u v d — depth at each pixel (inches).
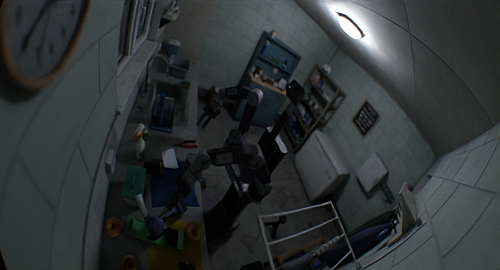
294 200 106.95
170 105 41.38
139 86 44.42
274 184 107.28
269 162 46.03
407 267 10.51
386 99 89.73
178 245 25.56
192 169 24.81
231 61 113.00
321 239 70.42
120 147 30.36
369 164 91.36
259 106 127.31
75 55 8.07
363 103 105.96
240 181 41.00
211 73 113.54
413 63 28.41
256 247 70.25
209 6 68.71
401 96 62.66
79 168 11.64
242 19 96.01
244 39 105.51
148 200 28.17
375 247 32.63
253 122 136.07
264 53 116.47
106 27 13.48
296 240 84.49
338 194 114.78
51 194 5.02
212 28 93.49
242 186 40.28
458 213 6.62
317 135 117.07
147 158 34.03
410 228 21.00
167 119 43.23
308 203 112.40
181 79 63.44
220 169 91.14
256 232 76.18
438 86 20.95
